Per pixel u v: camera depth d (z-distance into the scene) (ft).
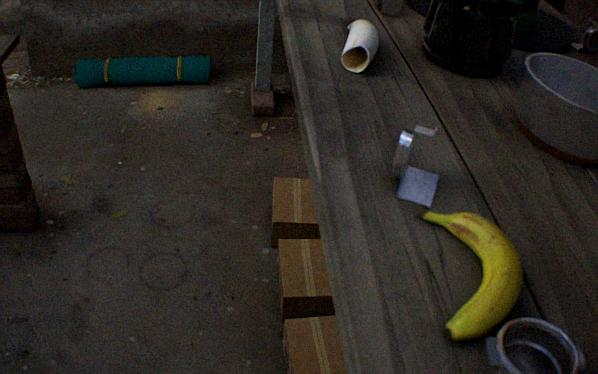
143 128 7.552
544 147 1.978
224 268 5.647
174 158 7.058
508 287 1.284
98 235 5.815
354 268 1.427
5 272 5.195
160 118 7.793
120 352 4.669
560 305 1.369
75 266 5.414
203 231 6.048
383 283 1.393
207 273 5.568
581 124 1.811
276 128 7.829
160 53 8.783
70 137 7.240
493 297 1.259
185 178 6.752
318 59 2.402
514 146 1.996
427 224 1.591
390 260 1.461
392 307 1.332
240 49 8.963
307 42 2.544
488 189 1.759
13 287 5.057
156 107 8.024
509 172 1.852
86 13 8.073
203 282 5.466
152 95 8.300
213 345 4.873
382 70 2.378
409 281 1.406
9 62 9.041
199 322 5.063
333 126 1.964
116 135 7.364
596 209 1.733
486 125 2.097
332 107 2.072
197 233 6.013
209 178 6.797
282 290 4.980
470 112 2.166
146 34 8.514
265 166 7.096
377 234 1.538
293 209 5.848
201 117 7.897
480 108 2.205
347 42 2.332
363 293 1.361
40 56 8.416
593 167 1.947
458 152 1.940
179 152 7.172
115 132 7.420
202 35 8.681
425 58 2.546
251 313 5.219
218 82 8.783
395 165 1.621
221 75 8.985
